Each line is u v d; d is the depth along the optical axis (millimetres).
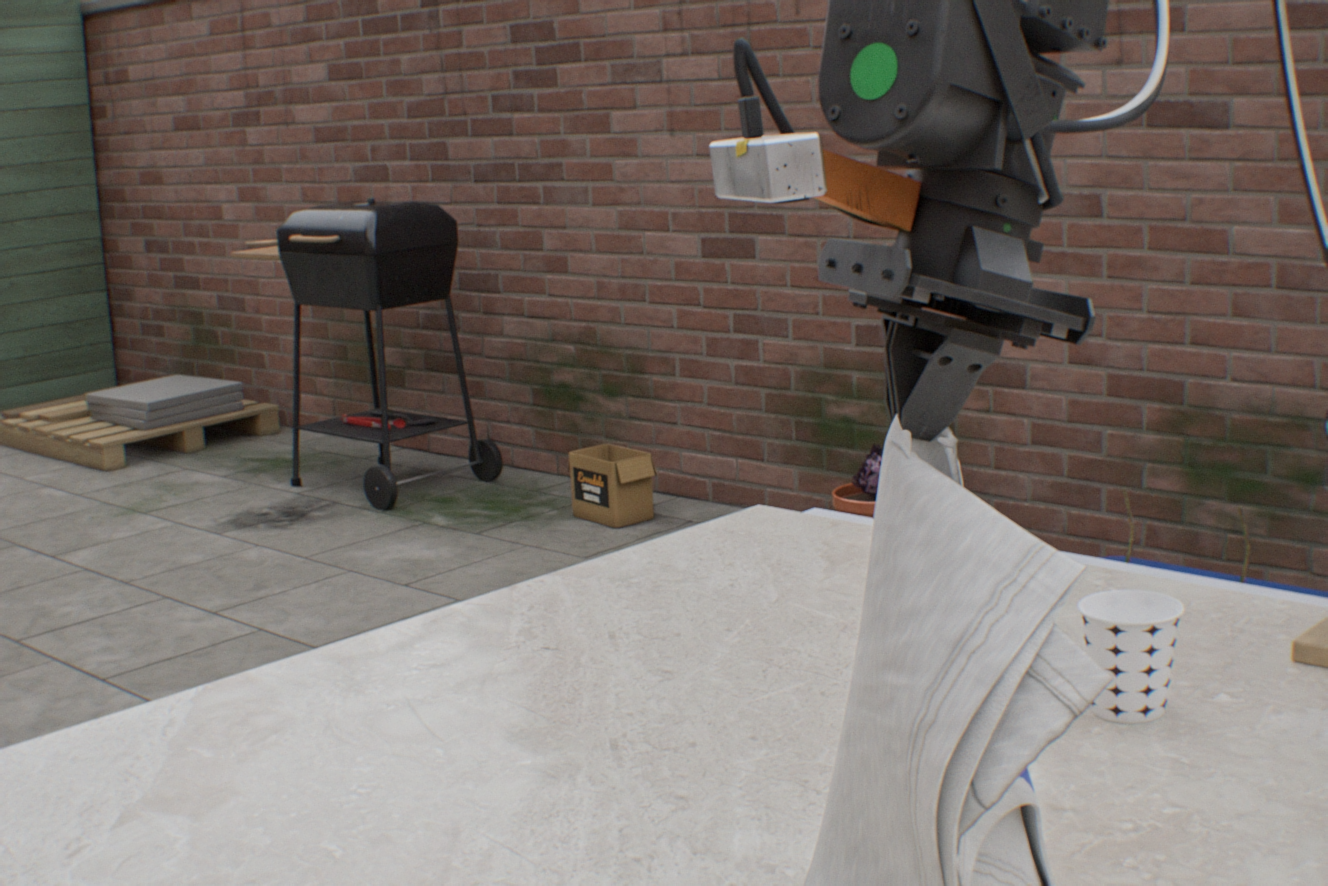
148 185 7056
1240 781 1008
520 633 1370
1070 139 4074
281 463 5993
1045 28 691
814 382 4779
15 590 4533
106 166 7275
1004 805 766
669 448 5224
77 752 1147
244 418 6551
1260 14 3674
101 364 7426
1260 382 3855
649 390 5233
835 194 701
